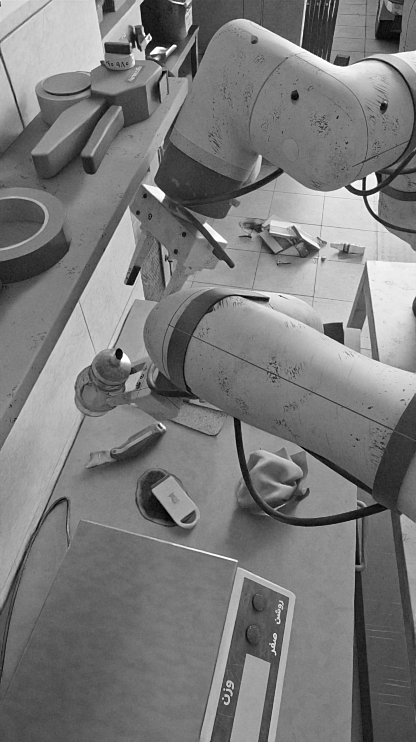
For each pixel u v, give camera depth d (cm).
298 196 285.2
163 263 193.6
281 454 88.1
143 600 65.2
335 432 35.8
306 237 249.7
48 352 40.1
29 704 58.4
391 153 48.0
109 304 100.0
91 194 51.6
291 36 259.2
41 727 57.0
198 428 92.2
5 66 56.0
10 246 42.6
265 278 242.6
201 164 54.5
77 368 88.8
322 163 44.5
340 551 78.1
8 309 41.3
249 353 39.7
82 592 65.9
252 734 60.3
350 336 105.9
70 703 58.3
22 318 40.6
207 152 53.4
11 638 71.4
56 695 58.9
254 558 77.7
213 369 41.5
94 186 52.5
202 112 52.1
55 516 82.6
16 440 71.2
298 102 44.7
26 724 57.2
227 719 59.6
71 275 43.8
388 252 252.8
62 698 58.7
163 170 57.0
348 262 248.8
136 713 57.6
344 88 43.6
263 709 62.4
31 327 40.0
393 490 32.9
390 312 114.8
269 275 243.9
